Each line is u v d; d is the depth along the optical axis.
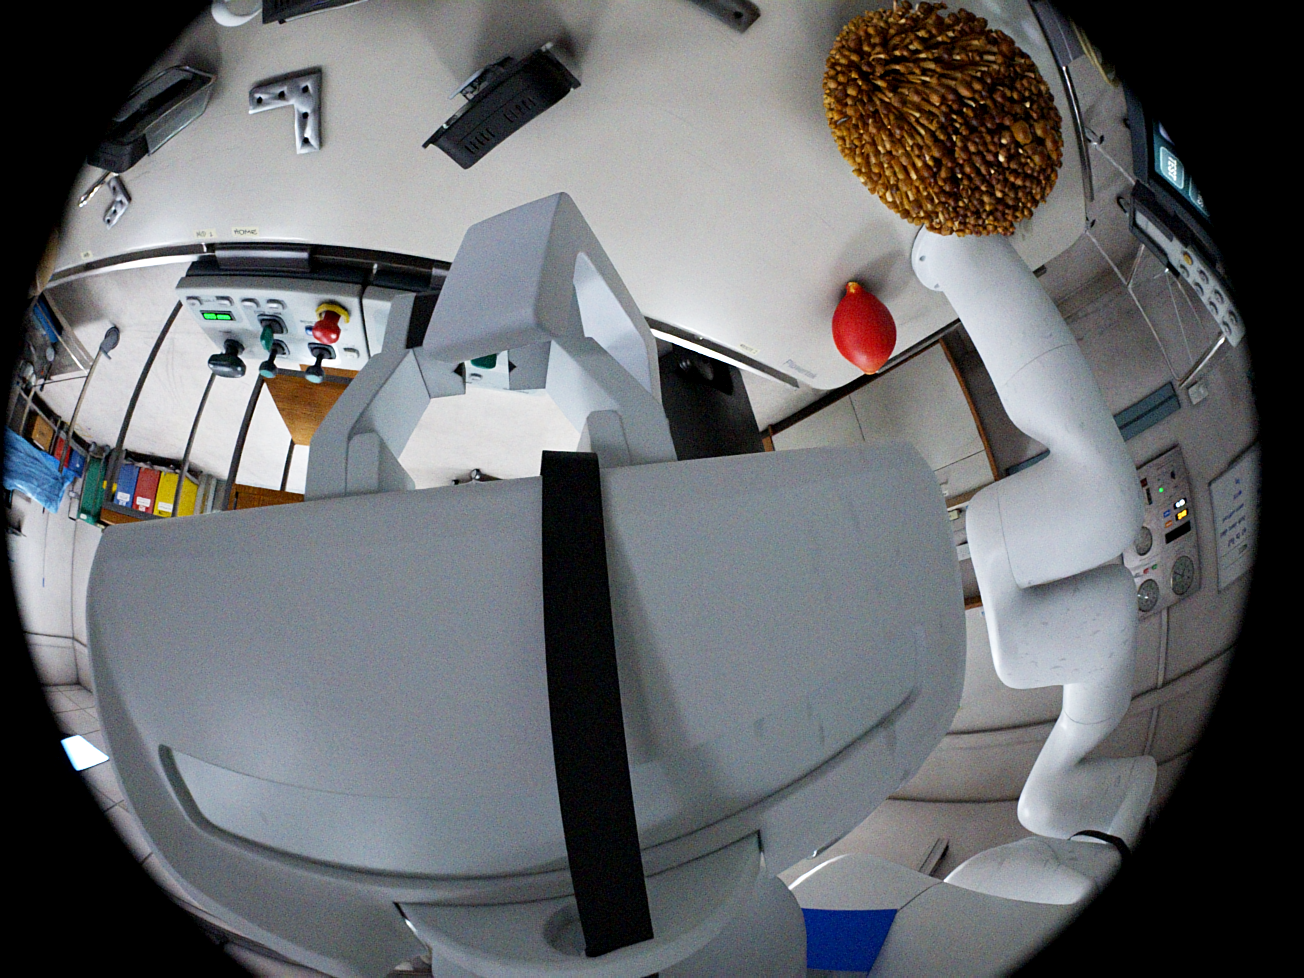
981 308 0.189
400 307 0.058
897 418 1.615
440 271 0.265
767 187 0.207
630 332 0.102
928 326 0.345
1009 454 1.382
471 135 0.098
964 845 0.640
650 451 0.059
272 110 0.067
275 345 0.261
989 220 0.095
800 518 0.053
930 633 0.054
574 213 0.056
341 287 0.233
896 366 1.636
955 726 1.316
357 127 0.115
